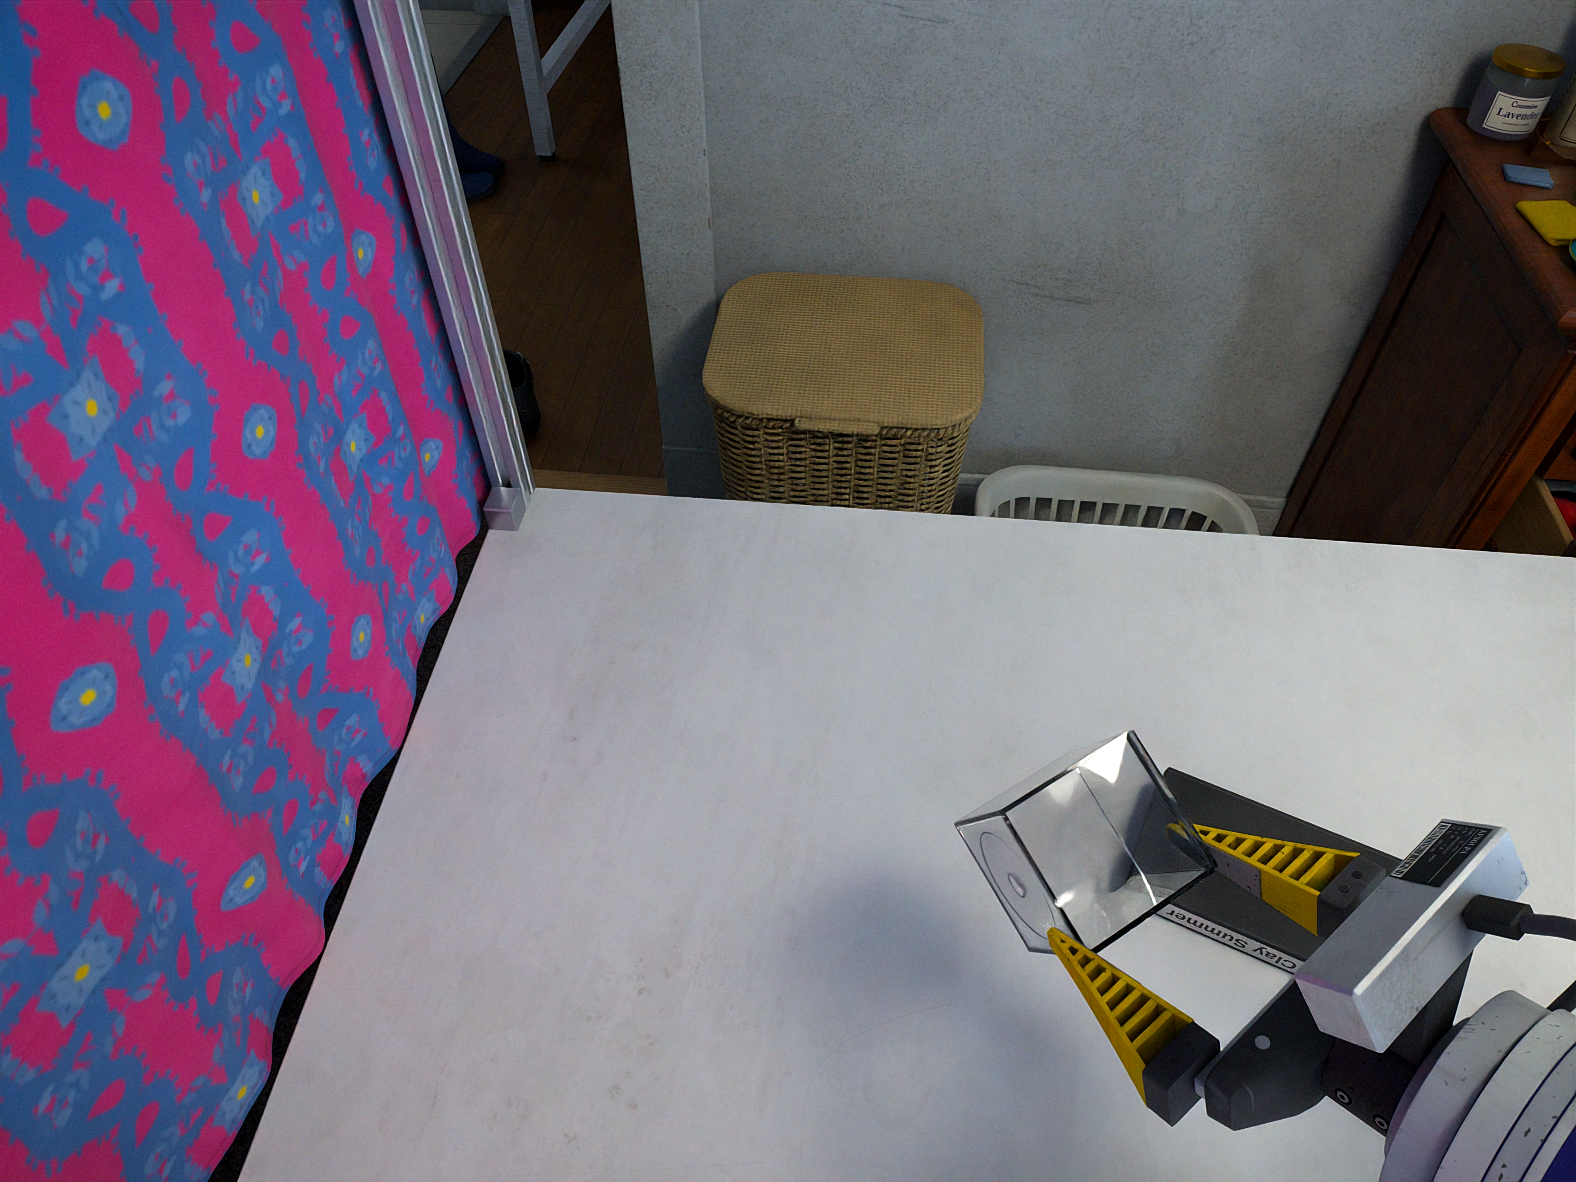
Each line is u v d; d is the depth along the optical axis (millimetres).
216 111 542
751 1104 637
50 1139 477
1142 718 818
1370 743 802
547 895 726
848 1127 628
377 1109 634
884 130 1475
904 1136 624
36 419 437
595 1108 635
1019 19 1345
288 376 625
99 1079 506
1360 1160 612
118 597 496
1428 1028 358
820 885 730
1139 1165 612
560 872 737
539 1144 622
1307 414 1751
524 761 796
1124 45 1354
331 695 713
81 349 459
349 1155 617
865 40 1387
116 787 506
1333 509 1686
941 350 1466
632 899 724
